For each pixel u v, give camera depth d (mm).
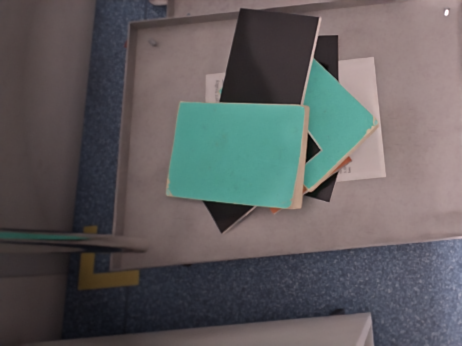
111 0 1046
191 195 742
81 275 868
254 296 842
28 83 820
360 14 867
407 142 789
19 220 770
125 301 850
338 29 860
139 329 835
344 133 750
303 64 737
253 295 842
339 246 743
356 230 750
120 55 1003
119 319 841
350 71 833
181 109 779
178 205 776
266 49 762
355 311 826
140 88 844
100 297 855
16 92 791
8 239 482
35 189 812
